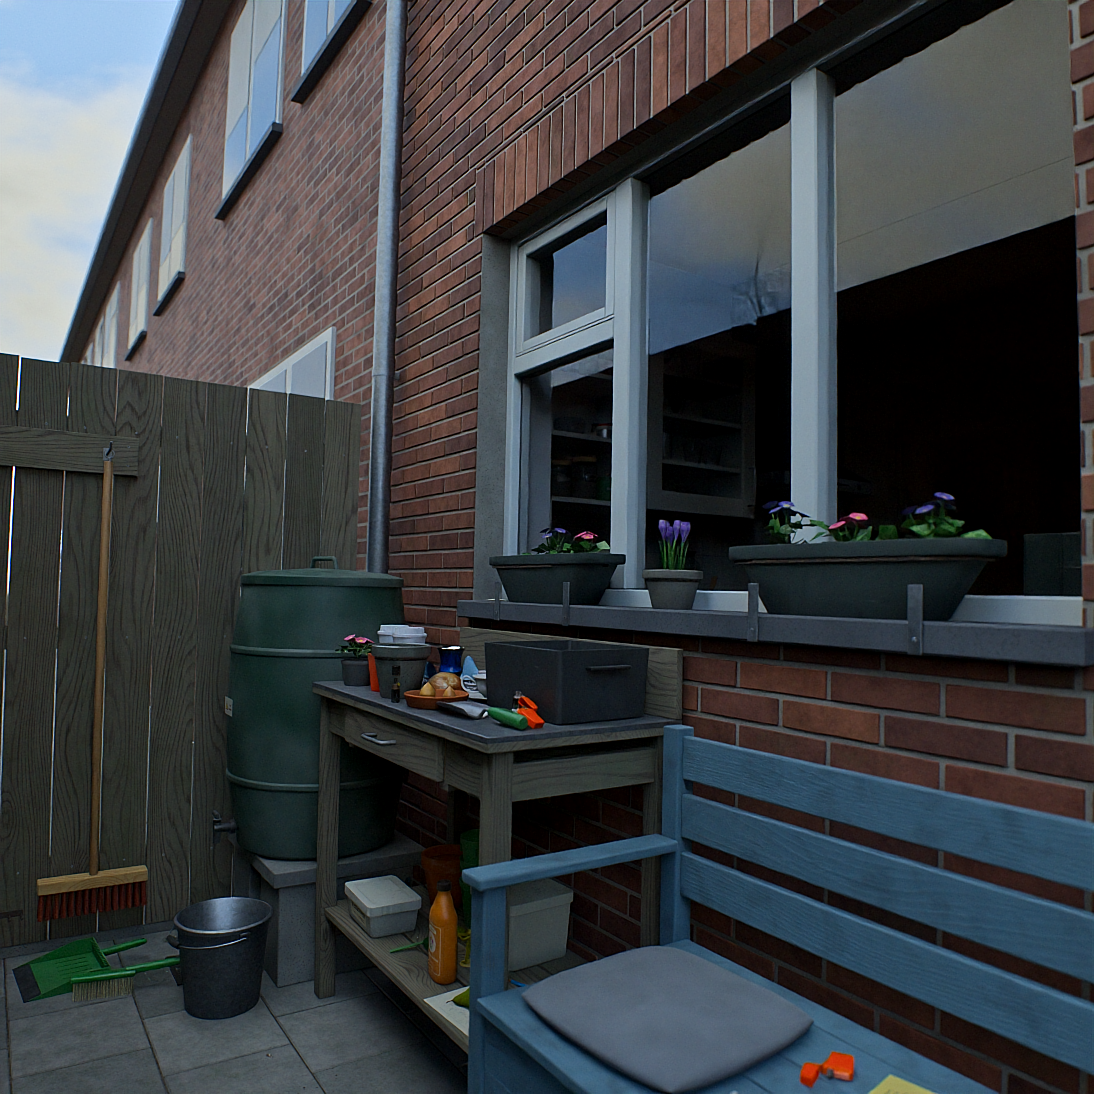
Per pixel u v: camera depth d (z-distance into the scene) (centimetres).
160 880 268.6
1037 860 110.6
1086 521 116.7
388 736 193.4
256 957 220.7
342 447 306.4
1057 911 108.1
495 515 267.9
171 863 270.6
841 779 136.9
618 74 211.4
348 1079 190.5
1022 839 112.4
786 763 146.5
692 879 164.2
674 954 150.1
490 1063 140.3
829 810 138.6
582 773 168.0
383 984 238.0
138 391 268.9
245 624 249.9
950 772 131.3
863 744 145.2
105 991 226.0
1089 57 117.4
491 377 268.4
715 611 177.1
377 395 309.3
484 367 267.0
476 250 269.8
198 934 212.5
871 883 131.3
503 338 271.2
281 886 232.7
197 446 278.6
